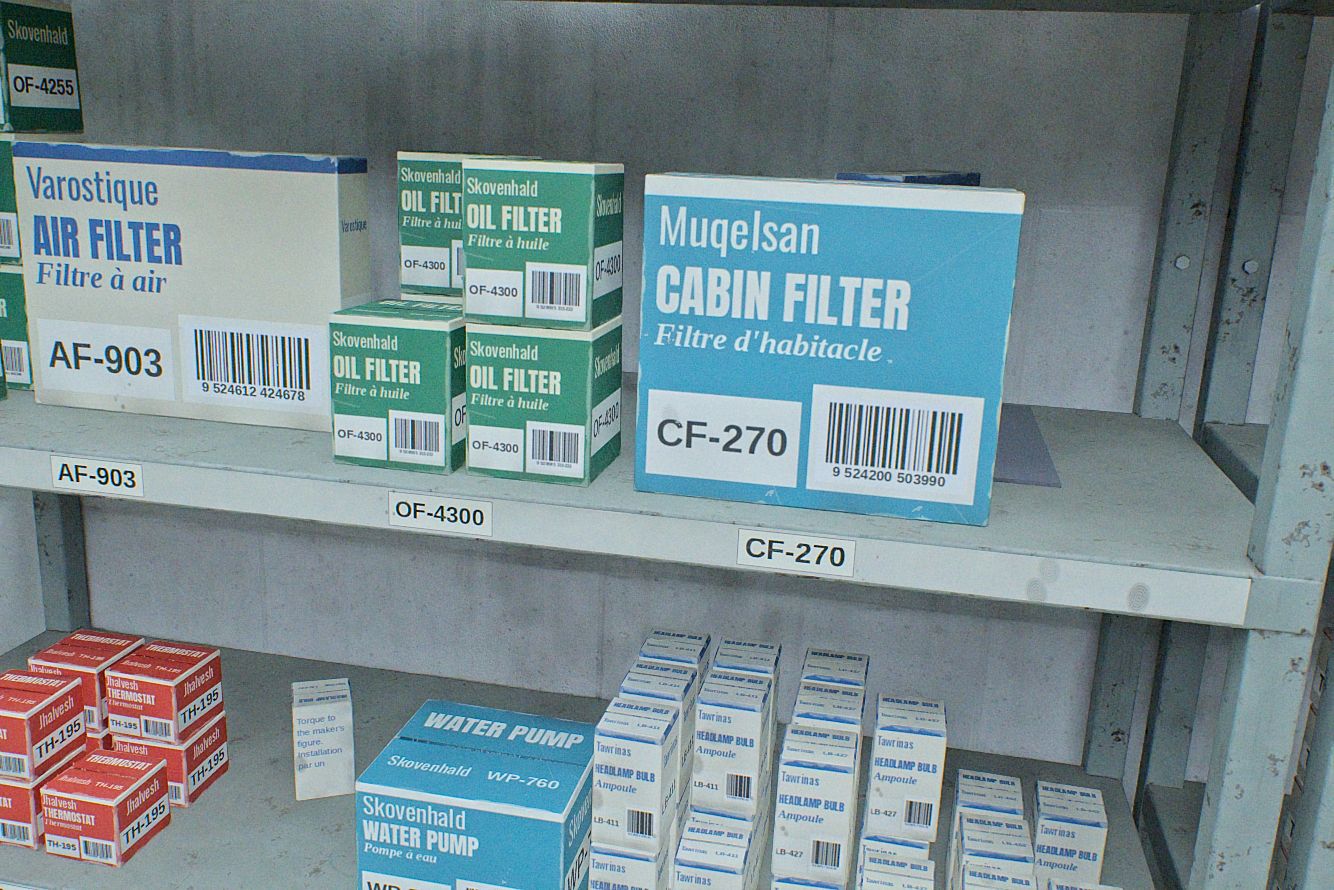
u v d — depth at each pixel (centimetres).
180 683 101.2
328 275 86.4
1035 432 97.6
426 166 86.8
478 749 101.2
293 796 106.2
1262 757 70.0
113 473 82.1
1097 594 69.6
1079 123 105.2
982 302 70.3
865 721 123.3
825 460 74.7
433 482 78.2
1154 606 69.0
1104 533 73.4
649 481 77.6
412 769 89.8
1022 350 110.9
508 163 73.9
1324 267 63.0
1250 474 90.2
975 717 120.6
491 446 79.2
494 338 77.3
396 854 88.7
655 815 83.5
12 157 94.1
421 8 115.2
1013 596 70.7
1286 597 67.4
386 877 89.4
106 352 92.0
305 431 89.7
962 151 107.8
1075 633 116.3
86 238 90.0
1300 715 113.6
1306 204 102.9
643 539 74.9
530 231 74.7
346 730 105.1
